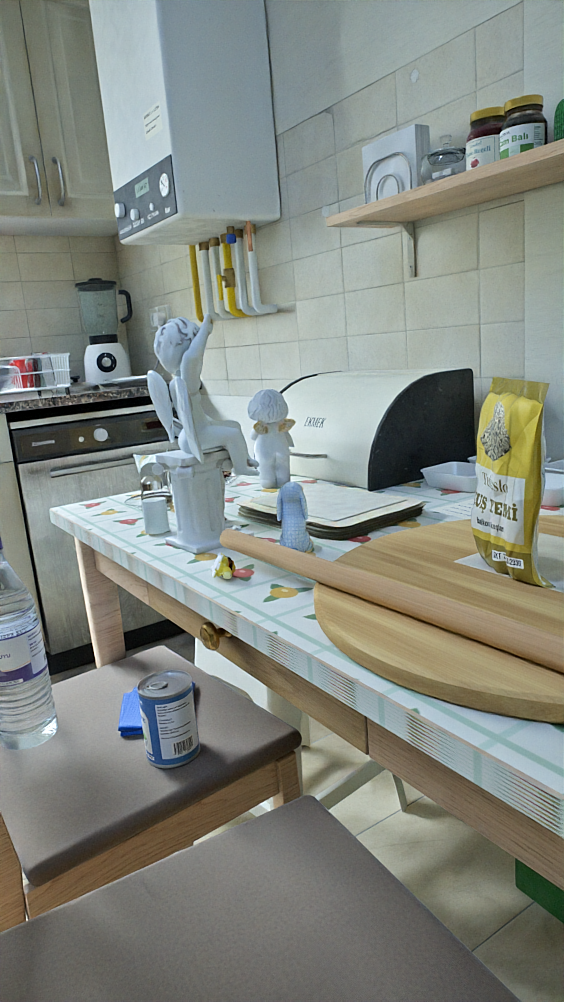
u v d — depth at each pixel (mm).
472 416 1257
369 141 1429
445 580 658
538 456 595
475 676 472
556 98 1075
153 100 1572
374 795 1528
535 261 1161
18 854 791
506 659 492
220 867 736
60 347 2608
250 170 1654
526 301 1191
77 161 2235
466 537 787
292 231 1707
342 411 1247
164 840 868
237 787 931
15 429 2021
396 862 1329
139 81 1611
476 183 1051
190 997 591
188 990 597
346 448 1200
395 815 1459
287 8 1561
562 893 1148
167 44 1500
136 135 1679
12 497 2032
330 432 1248
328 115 1519
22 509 2082
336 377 1407
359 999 576
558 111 970
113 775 914
